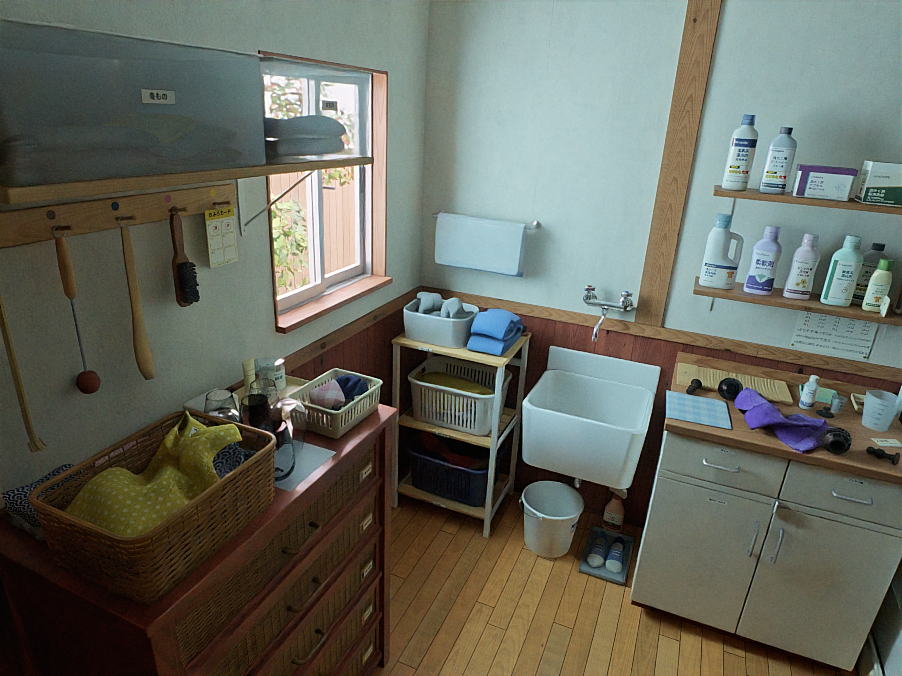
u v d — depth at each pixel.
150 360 1.356
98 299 1.248
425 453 2.864
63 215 1.127
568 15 2.144
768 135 2.014
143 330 1.327
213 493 1.068
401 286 2.583
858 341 2.102
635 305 2.389
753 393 1.940
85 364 1.211
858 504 1.745
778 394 2.109
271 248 1.730
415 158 2.477
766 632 2.003
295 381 1.725
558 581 2.357
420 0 2.264
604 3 2.084
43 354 1.158
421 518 2.684
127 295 1.313
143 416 1.417
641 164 2.208
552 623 2.157
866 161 1.846
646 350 2.423
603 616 2.198
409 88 2.317
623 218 2.298
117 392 1.336
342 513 1.499
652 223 2.249
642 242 2.298
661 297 2.325
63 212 1.126
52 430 1.205
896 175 1.771
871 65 1.838
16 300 1.090
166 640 0.966
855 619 1.861
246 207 1.609
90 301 1.232
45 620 1.103
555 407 2.617
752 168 2.065
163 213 1.341
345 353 2.233
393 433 2.602
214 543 1.061
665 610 2.137
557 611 2.211
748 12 1.923
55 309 1.164
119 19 1.170
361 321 2.279
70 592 0.967
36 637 1.148
